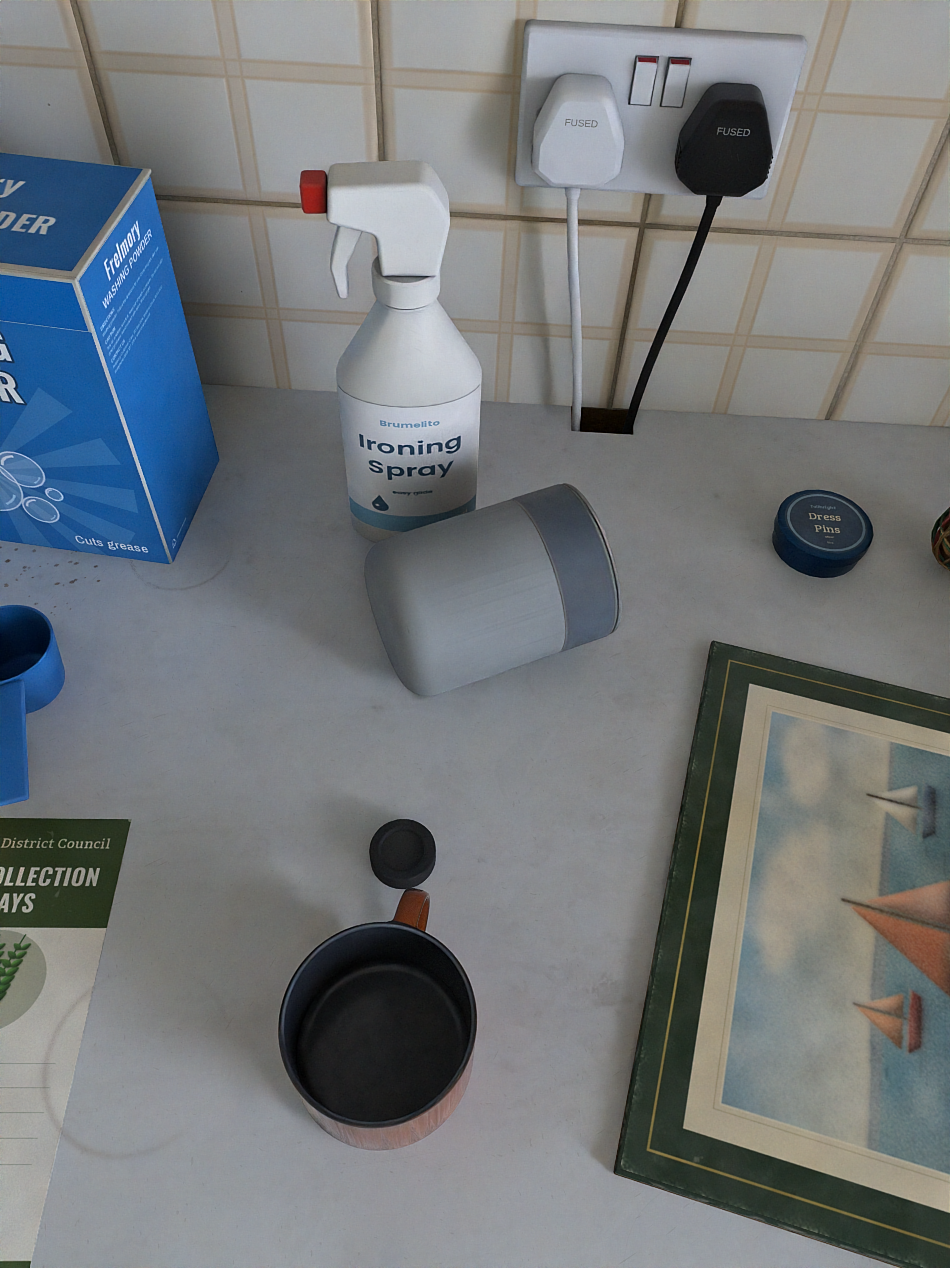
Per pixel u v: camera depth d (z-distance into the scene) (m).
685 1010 0.452
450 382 0.522
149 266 0.517
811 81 0.524
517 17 0.506
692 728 0.549
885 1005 0.456
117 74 0.538
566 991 0.460
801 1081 0.435
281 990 0.456
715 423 0.703
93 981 0.455
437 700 0.554
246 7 0.508
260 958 0.465
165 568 0.605
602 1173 0.416
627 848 0.505
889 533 0.644
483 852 0.501
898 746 0.540
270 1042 0.442
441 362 0.514
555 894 0.489
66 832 0.499
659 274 0.621
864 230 0.590
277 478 0.655
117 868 0.488
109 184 0.490
